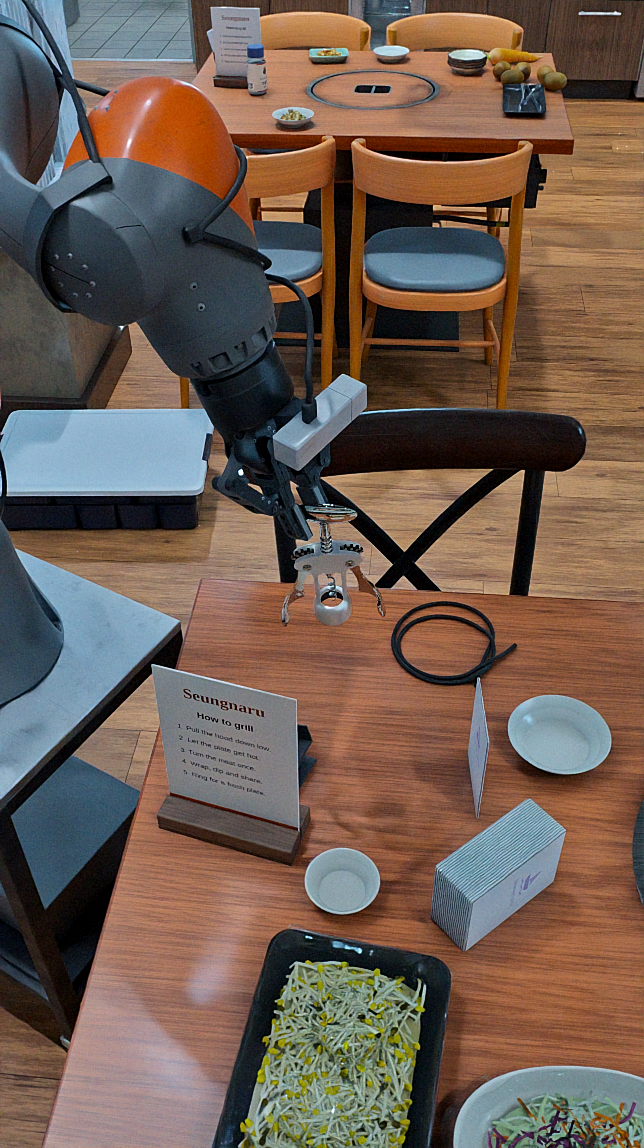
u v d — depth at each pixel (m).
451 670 1.263
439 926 1.002
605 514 2.688
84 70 5.868
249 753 1.014
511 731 1.154
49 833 1.590
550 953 0.981
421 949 0.987
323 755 1.167
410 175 2.487
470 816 1.101
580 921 1.006
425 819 1.099
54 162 2.764
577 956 0.978
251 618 1.339
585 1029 0.925
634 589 2.466
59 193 0.679
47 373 2.909
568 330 3.443
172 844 1.081
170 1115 0.875
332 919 1.012
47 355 2.870
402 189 2.522
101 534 2.658
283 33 3.617
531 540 1.496
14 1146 1.546
